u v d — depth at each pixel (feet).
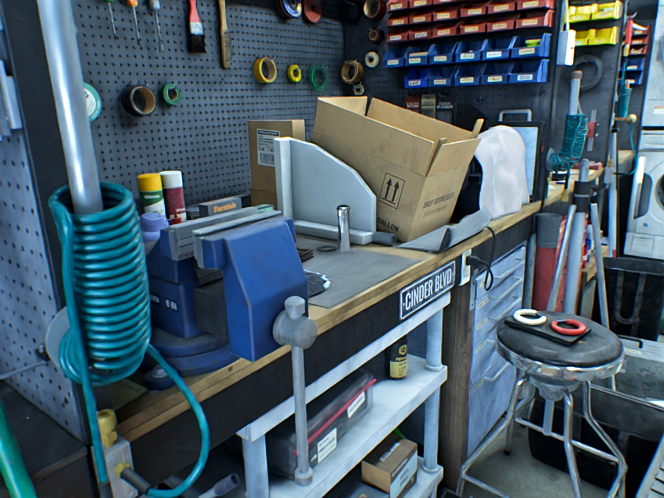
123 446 2.060
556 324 4.905
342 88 7.877
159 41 5.264
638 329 8.896
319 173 5.058
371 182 4.823
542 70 5.861
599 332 4.915
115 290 1.640
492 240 5.402
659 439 5.378
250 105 6.489
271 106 6.775
